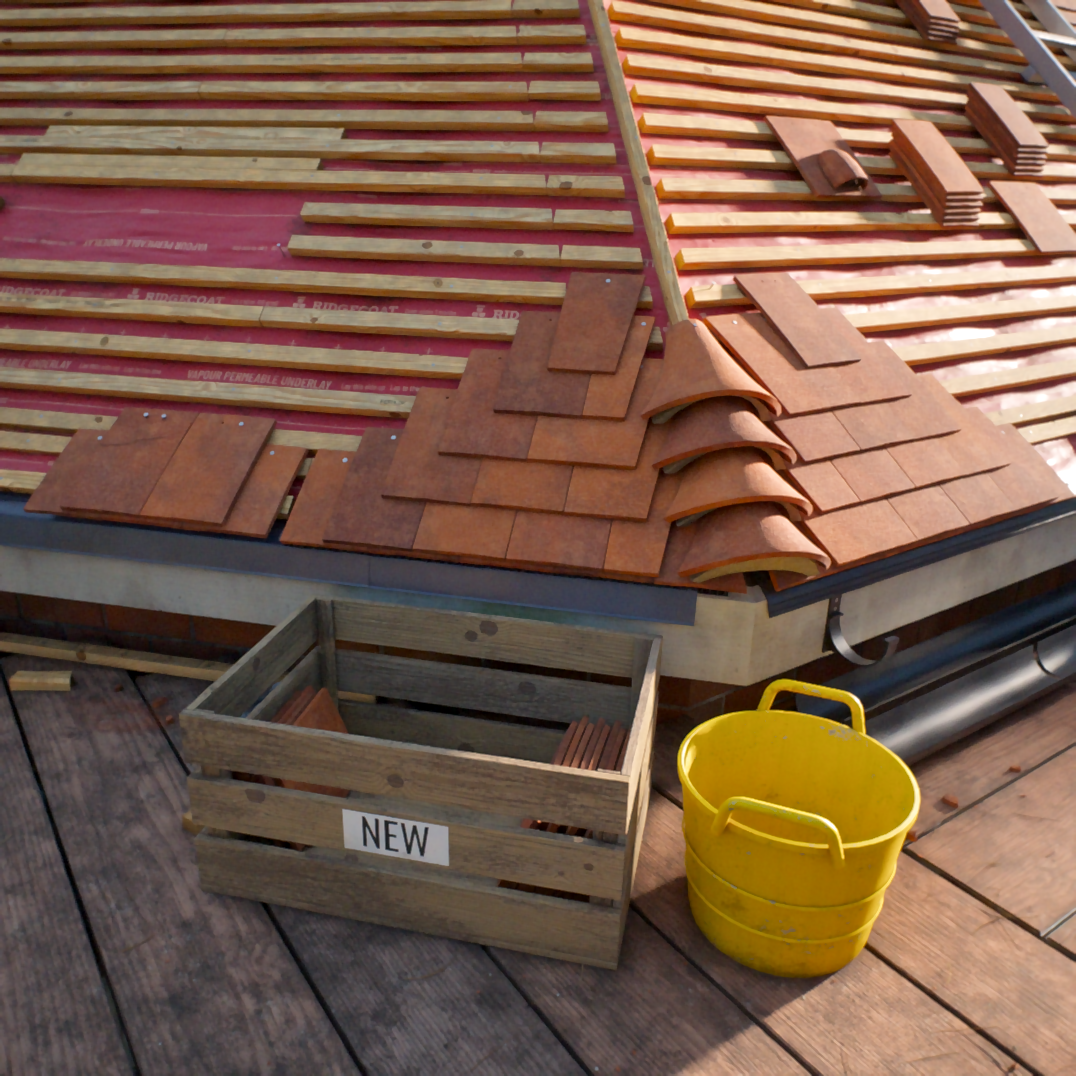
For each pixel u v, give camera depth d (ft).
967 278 7.837
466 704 5.440
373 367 6.152
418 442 5.689
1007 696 6.477
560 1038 3.853
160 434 6.027
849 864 3.820
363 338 6.416
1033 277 8.363
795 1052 3.782
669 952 4.252
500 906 4.168
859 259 7.329
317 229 6.922
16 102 8.189
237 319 6.514
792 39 8.759
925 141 8.260
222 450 5.873
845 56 9.237
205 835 4.472
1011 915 4.506
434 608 5.314
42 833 4.927
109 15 8.407
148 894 4.526
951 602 6.278
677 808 5.240
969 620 8.082
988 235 8.605
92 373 6.578
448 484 5.481
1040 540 6.750
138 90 7.846
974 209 8.267
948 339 7.387
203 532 5.729
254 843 4.426
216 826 4.392
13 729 5.846
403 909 4.303
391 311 6.479
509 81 7.372
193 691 6.322
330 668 5.547
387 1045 3.764
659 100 7.262
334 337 6.445
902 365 6.630
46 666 6.601
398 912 4.316
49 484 5.909
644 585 5.172
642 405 5.594
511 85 7.221
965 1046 3.818
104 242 7.185
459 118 7.132
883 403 6.223
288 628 5.107
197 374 6.448
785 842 3.774
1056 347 8.073
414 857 4.182
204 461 5.827
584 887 4.028
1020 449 6.754
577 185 6.637
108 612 7.044
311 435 5.961
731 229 6.800
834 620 5.493
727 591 4.991
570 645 5.157
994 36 11.158
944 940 4.359
